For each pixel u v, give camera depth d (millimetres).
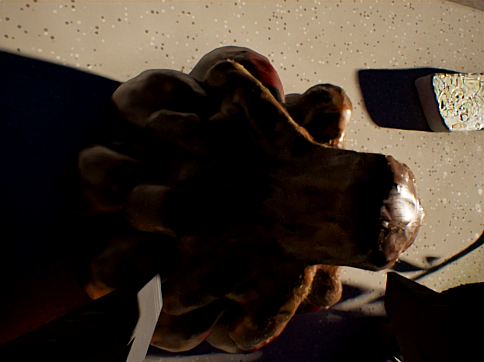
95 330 80
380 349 283
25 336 78
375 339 292
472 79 338
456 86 329
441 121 322
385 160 115
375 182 111
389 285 107
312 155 134
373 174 113
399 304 101
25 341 76
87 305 91
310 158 134
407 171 118
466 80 334
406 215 113
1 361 70
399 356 286
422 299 91
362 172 114
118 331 88
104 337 82
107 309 89
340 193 115
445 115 323
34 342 76
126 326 92
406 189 114
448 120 324
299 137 140
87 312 88
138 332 99
